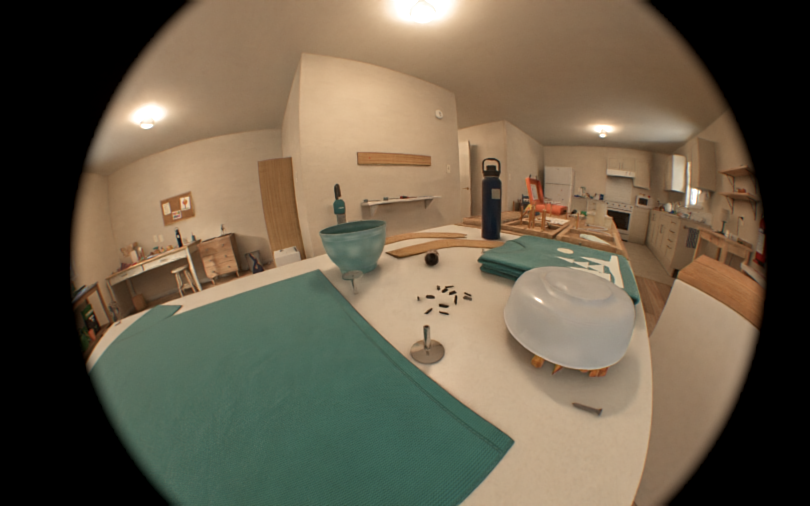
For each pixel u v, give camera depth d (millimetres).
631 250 2699
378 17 778
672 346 253
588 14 379
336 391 163
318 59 1110
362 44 1081
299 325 264
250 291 368
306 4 489
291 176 1853
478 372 187
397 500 73
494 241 644
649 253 2471
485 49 1174
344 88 1374
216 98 1050
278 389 154
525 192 4267
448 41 1108
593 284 185
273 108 1815
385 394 163
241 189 2430
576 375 154
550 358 155
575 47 795
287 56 968
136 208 1116
